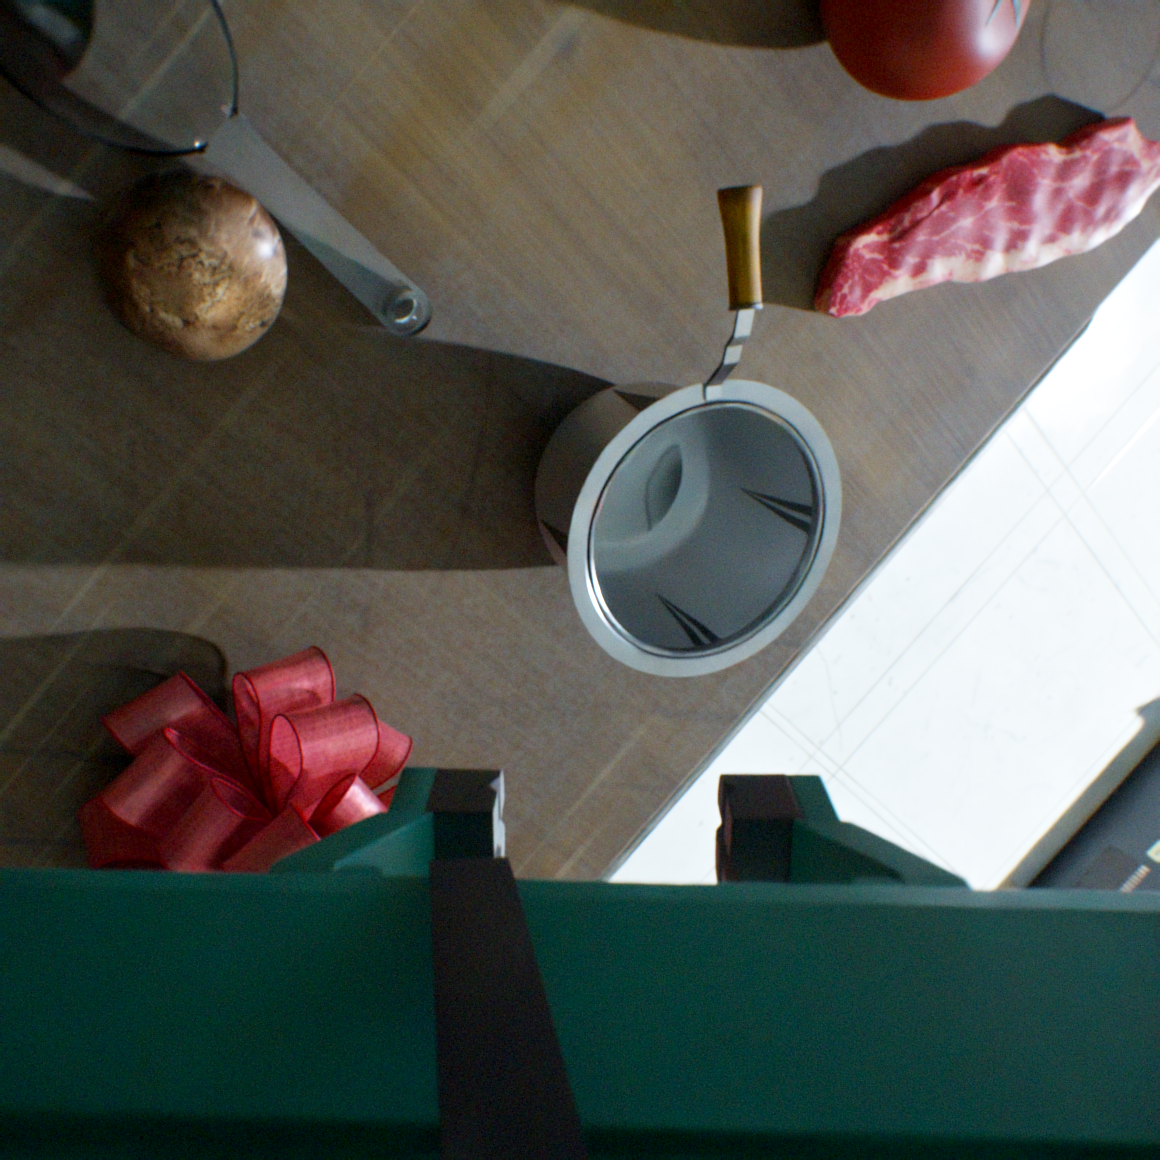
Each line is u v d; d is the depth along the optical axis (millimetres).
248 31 294
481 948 98
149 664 349
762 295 379
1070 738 1843
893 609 1592
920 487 436
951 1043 95
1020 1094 89
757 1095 89
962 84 327
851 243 374
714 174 357
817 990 101
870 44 317
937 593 1612
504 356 354
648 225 355
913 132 377
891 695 1655
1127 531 1709
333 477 348
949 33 309
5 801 348
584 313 358
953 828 1819
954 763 1761
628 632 336
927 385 419
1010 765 1813
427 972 104
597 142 339
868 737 1670
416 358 344
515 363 356
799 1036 96
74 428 315
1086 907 114
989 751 1781
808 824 150
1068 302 428
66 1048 94
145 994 101
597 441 330
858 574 441
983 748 1773
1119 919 112
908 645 1629
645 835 513
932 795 1771
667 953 107
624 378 372
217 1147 87
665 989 102
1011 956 106
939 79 322
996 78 381
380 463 352
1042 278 420
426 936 109
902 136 376
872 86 335
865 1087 90
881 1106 88
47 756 348
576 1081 91
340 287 327
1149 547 1740
